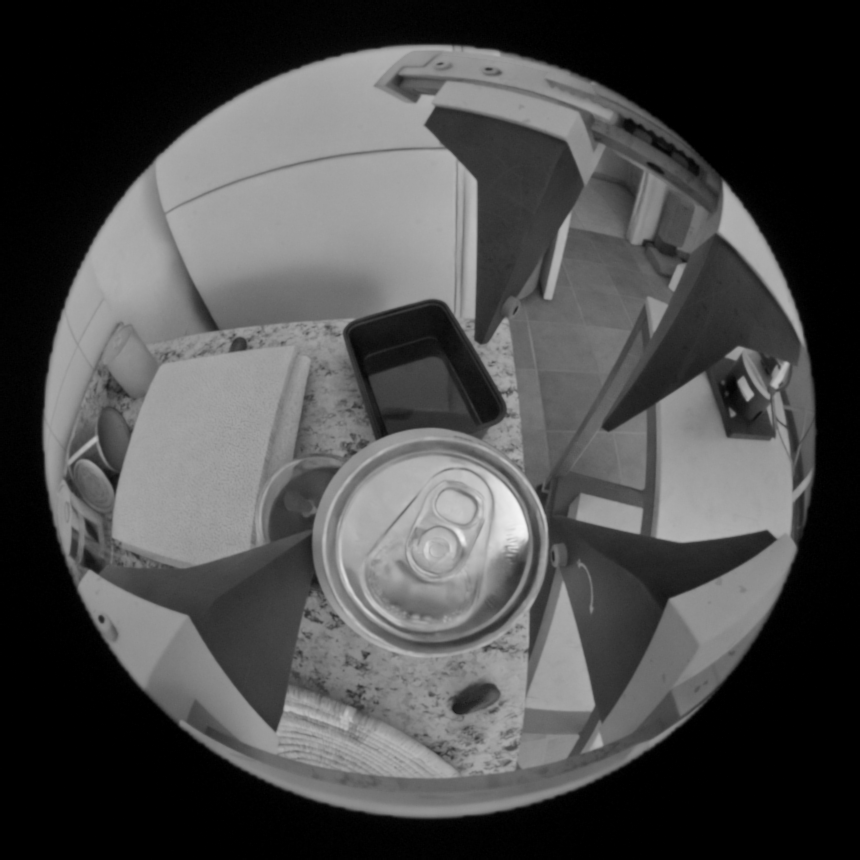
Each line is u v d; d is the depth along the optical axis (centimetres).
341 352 43.0
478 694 23.3
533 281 167.3
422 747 17.4
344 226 52.7
